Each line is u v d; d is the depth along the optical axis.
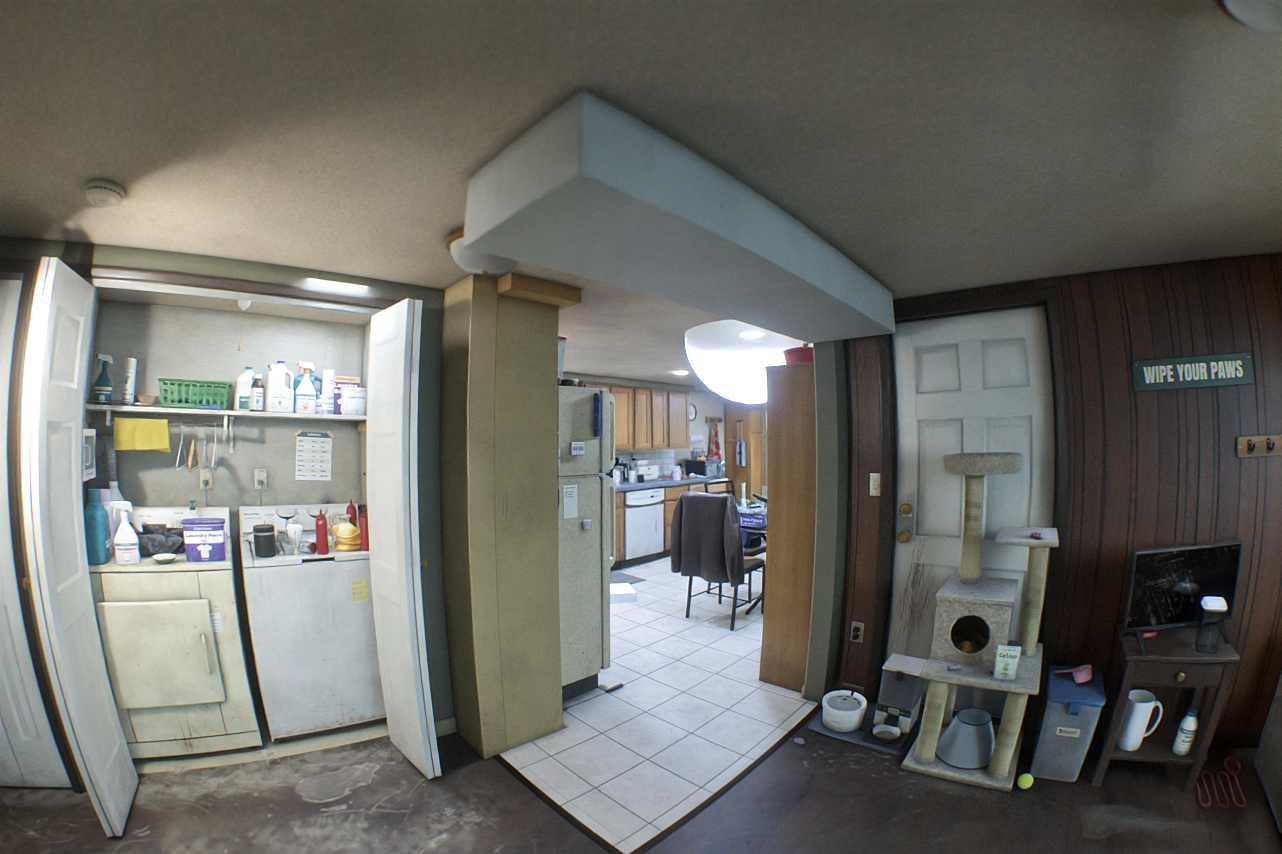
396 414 1.758
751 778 1.684
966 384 2.040
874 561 2.267
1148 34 0.393
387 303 1.992
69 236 1.051
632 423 5.897
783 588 2.545
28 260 0.960
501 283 2.038
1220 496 1.046
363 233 1.491
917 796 1.359
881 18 0.596
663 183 1.000
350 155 1.020
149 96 0.621
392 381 1.808
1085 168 0.852
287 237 1.443
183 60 0.568
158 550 1.514
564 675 2.407
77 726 0.788
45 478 0.892
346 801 1.396
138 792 1.014
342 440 2.710
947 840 1.077
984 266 1.663
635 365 4.715
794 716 2.150
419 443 2.082
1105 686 1.307
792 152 1.059
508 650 1.984
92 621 1.082
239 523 2.253
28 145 0.573
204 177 0.973
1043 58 0.565
